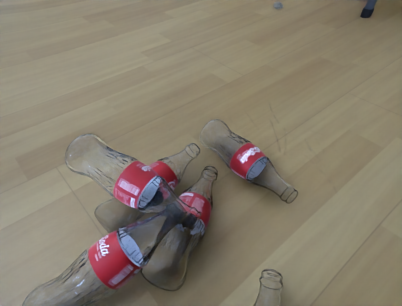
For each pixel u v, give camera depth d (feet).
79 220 1.291
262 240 1.216
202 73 2.194
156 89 2.041
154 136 1.686
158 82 2.106
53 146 1.630
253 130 1.719
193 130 1.723
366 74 2.154
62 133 1.708
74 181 1.449
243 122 1.773
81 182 1.444
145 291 1.076
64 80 2.125
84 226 1.269
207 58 2.361
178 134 1.698
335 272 1.124
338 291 1.076
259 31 2.723
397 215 1.303
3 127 1.749
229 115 1.824
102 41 2.588
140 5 3.231
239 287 1.084
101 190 1.408
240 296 1.062
